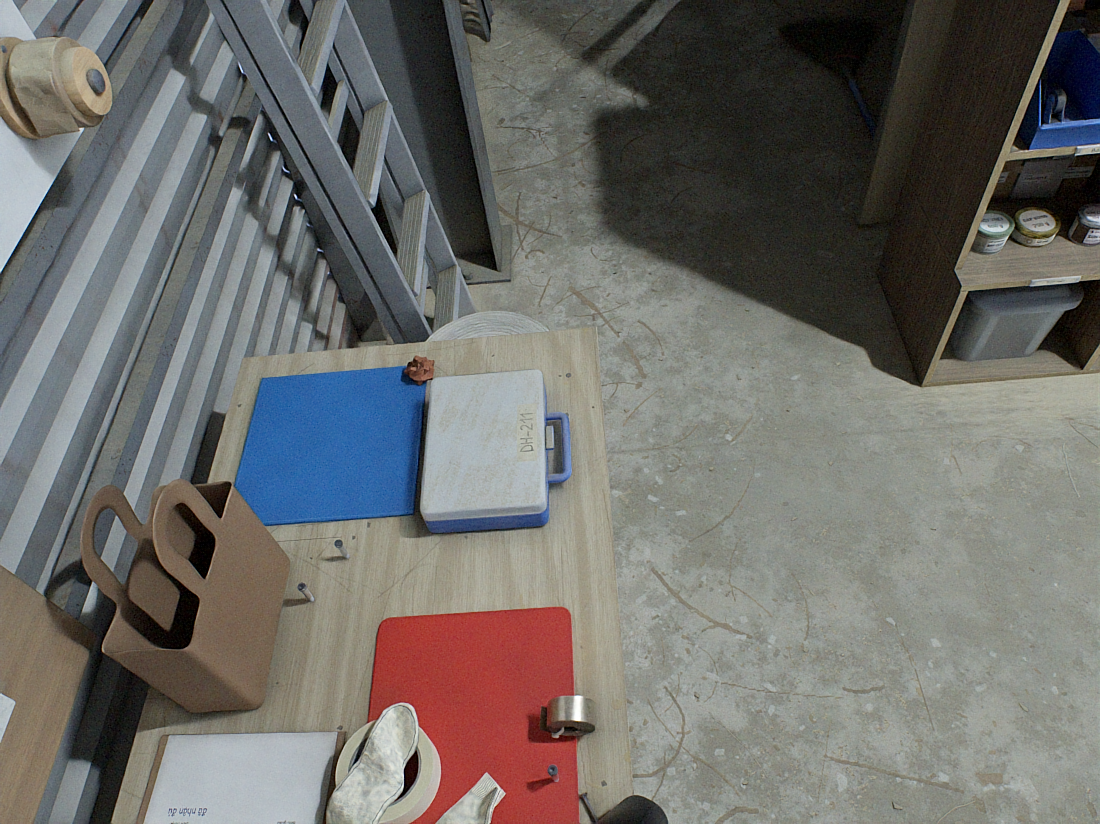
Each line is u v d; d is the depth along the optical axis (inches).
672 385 91.30
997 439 82.70
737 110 122.61
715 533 79.40
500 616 40.26
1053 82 72.25
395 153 78.64
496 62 138.38
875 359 90.65
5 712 28.78
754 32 135.87
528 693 37.77
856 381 89.03
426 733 37.12
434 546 43.25
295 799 35.95
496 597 41.07
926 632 71.38
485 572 42.00
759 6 140.97
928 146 80.83
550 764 35.75
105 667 43.91
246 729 38.23
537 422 44.67
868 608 73.23
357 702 38.48
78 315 43.03
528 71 135.54
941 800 63.23
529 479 42.42
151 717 39.05
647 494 82.90
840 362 90.89
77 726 41.68
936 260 81.09
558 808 34.62
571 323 98.82
